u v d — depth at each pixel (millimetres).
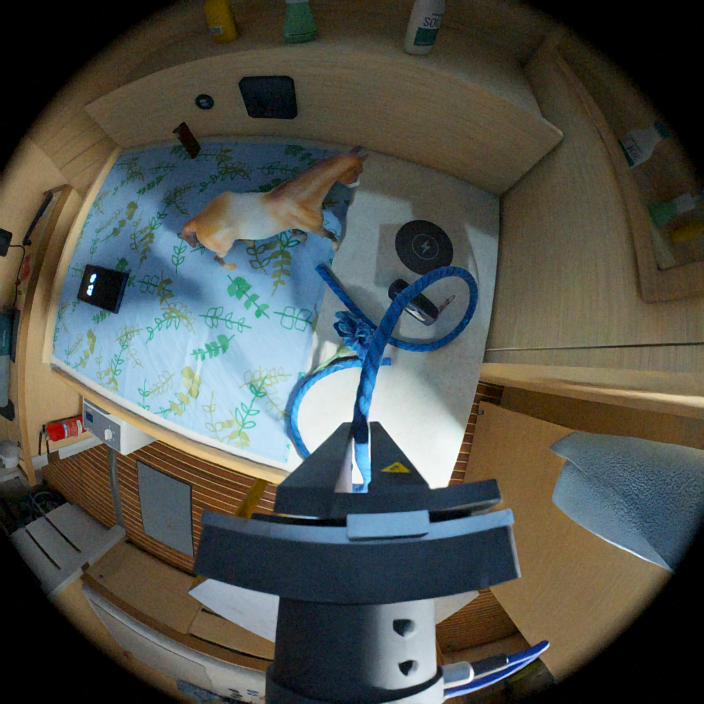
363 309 331
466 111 208
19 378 295
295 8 114
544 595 382
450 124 241
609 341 140
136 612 488
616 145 92
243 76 192
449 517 68
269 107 255
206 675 387
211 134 316
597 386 238
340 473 89
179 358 312
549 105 183
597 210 150
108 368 301
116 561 734
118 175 302
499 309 333
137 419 290
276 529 62
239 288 320
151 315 310
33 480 294
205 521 62
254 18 175
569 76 107
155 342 310
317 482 76
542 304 239
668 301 80
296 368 323
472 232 344
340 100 240
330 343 327
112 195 302
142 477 1015
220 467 1060
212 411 314
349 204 332
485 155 274
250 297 321
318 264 327
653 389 133
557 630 240
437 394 335
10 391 293
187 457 1049
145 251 309
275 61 171
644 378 117
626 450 147
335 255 330
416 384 334
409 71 172
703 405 84
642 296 100
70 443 658
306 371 325
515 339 283
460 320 339
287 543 58
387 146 321
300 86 218
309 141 330
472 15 149
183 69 151
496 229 347
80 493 961
